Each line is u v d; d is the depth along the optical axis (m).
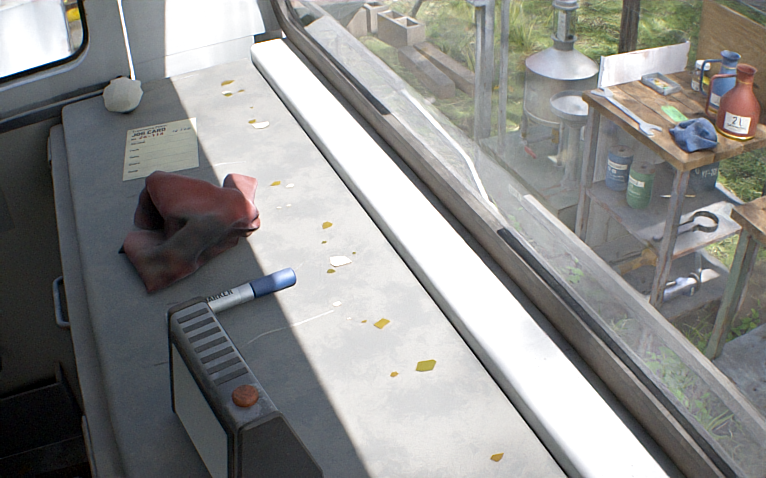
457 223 0.845
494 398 0.669
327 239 0.865
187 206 0.828
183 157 1.025
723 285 2.861
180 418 0.631
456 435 0.638
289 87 1.139
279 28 1.337
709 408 2.550
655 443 0.592
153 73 1.283
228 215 0.830
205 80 1.226
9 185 1.240
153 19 1.228
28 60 2.337
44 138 1.226
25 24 2.293
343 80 1.063
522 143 3.308
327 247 0.853
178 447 0.634
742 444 2.405
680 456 0.556
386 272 0.814
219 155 1.026
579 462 0.589
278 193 0.944
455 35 4.970
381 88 4.637
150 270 0.800
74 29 5.961
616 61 2.623
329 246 0.854
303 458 0.554
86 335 0.794
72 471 1.535
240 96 1.169
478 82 3.375
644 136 2.388
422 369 0.700
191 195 0.842
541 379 0.657
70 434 1.511
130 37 1.228
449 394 0.676
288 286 0.802
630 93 2.626
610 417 0.618
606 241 3.214
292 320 0.760
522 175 3.238
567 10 2.966
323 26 4.499
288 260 0.837
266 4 1.301
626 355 0.617
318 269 0.823
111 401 0.680
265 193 0.945
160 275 0.799
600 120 2.765
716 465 0.521
